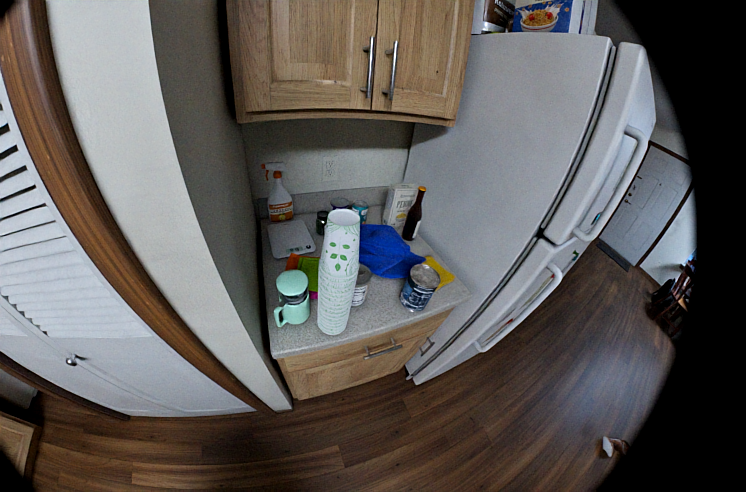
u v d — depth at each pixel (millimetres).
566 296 1456
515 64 335
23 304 225
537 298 419
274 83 393
